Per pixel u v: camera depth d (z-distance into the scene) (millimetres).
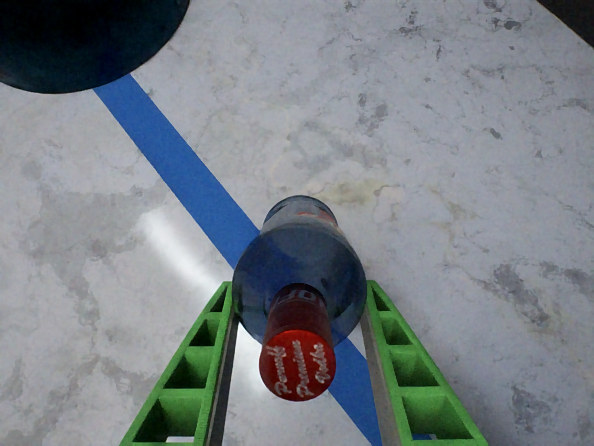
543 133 368
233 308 129
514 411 307
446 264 339
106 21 352
